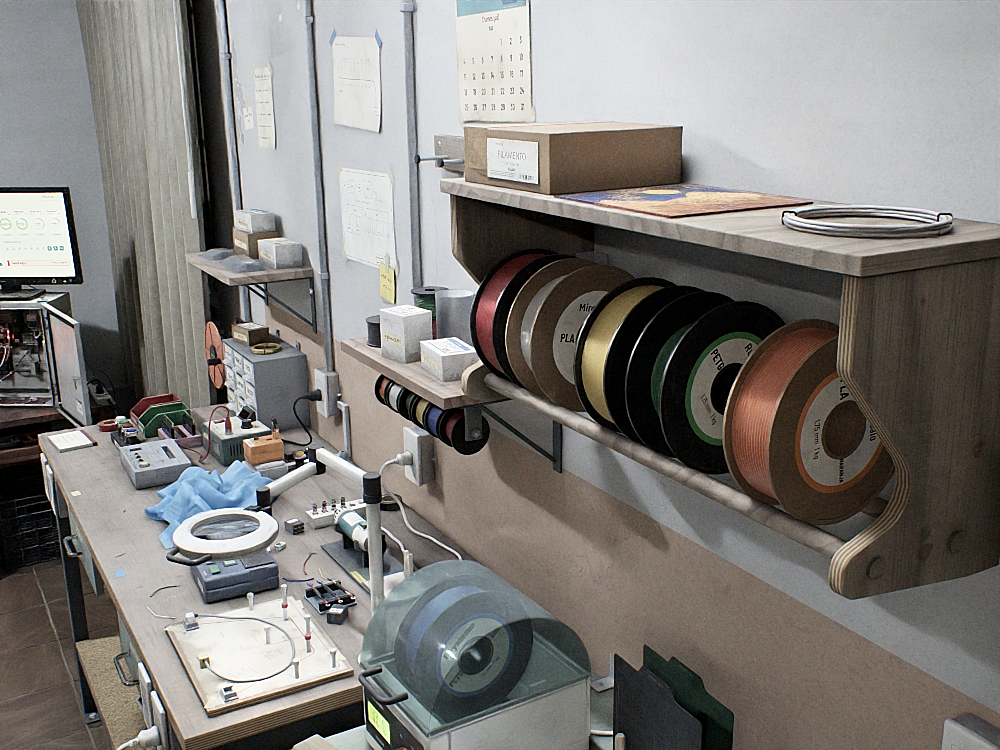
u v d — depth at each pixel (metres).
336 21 2.365
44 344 3.959
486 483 2.064
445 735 1.413
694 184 1.390
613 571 1.716
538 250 1.542
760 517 1.092
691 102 1.383
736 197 1.224
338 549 2.167
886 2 1.099
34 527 4.041
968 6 1.019
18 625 3.620
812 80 1.201
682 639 1.579
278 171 2.865
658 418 1.240
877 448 1.096
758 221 1.060
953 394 0.980
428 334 1.863
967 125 1.039
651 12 1.426
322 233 2.612
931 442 0.981
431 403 1.828
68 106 4.720
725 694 1.509
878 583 0.991
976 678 1.129
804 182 1.234
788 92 1.235
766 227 1.021
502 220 1.532
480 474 2.080
